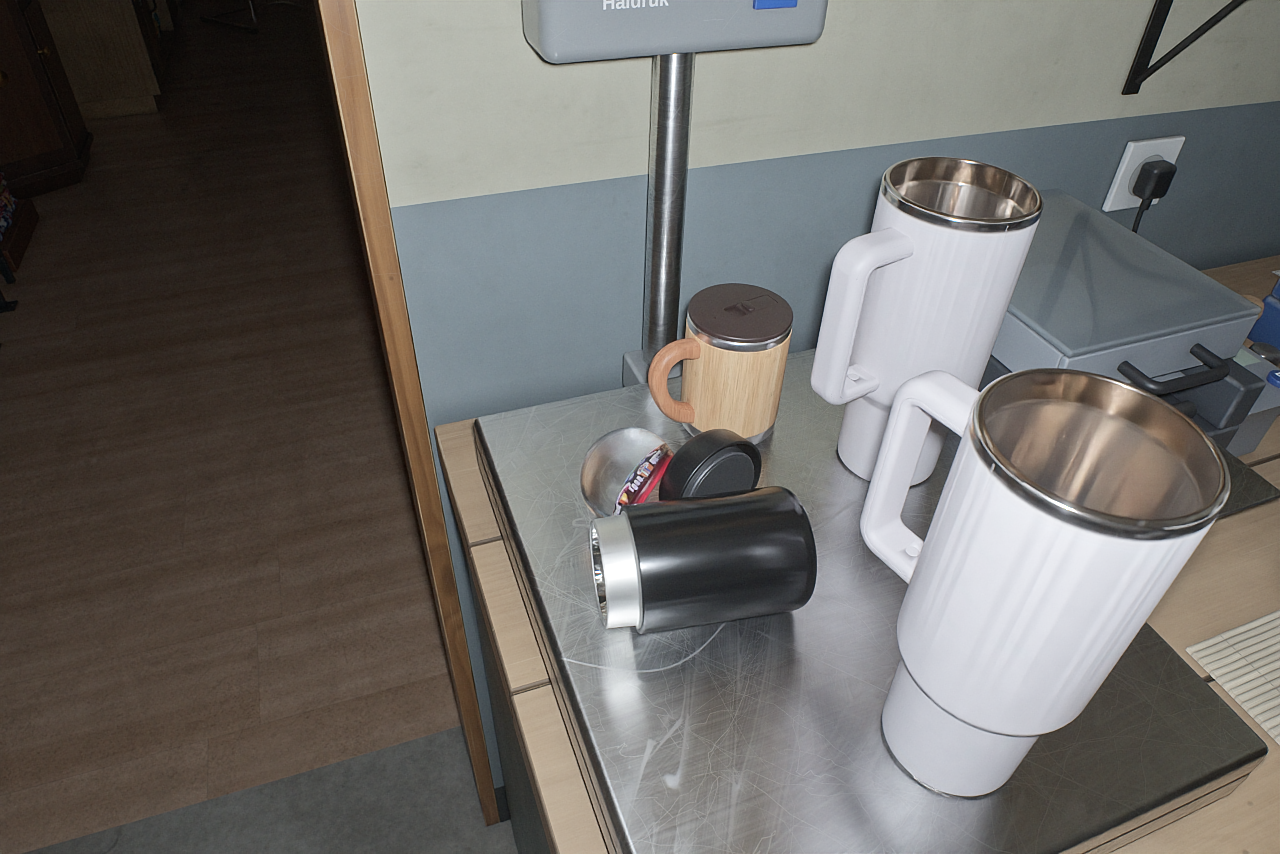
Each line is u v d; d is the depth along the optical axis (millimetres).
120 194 3184
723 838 429
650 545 482
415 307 734
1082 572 313
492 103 648
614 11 548
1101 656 347
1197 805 490
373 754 1464
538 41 555
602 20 549
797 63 718
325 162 3450
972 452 337
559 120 675
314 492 1962
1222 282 1064
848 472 648
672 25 568
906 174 552
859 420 617
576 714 485
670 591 481
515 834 1278
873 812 441
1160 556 304
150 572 1763
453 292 738
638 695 493
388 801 1400
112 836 1336
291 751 1463
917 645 400
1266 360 766
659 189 672
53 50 3128
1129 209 986
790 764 462
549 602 544
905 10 722
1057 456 394
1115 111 881
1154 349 649
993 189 550
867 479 638
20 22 2857
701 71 692
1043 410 379
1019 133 853
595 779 462
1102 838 444
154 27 4011
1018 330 658
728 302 629
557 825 512
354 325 2512
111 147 3543
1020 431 387
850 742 473
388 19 585
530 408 699
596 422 687
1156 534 296
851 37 720
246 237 2930
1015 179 534
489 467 648
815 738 474
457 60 619
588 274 777
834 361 536
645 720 481
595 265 773
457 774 1441
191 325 2493
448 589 977
